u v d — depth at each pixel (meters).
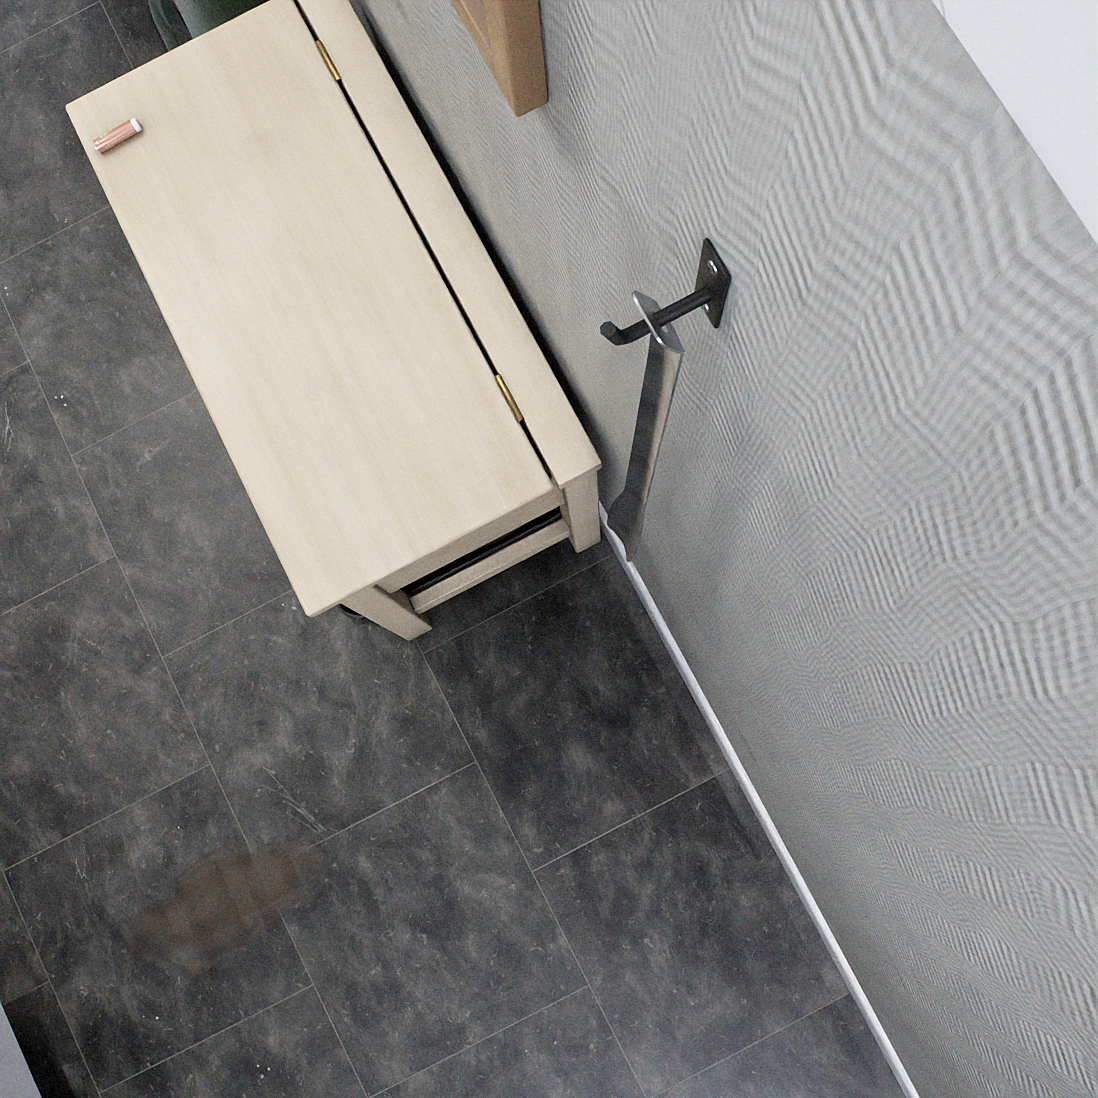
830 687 0.721
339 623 1.606
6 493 1.663
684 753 1.552
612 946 1.519
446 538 1.146
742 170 0.419
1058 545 0.326
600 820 1.545
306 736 1.585
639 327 0.530
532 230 0.946
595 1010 1.507
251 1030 1.528
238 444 1.174
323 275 1.197
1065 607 0.341
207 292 1.201
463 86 0.913
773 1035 1.490
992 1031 0.761
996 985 0.682
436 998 1.521
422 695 1.584
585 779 1.554
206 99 1.236
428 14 0.899
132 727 1.600
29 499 1.660
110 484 1.656
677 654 1.503
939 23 0.254
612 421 1.056
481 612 1.597
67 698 1.612
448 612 1.600
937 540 0.417
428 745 1.573
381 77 1.228
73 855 1.577
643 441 0.777
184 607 1.622
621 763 1.555
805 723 0.872
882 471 0.437
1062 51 0.218
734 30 0.362
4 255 1.722
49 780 1.595
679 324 0.628
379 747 1.577
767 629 0.830
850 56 0.300
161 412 1.669
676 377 0.587
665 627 1.508
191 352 1.192
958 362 0.330
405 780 1.568
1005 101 0.244
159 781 1.586
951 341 0.327
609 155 0.589
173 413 1.667
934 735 0.547
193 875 1.563
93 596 1.632
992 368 0.312
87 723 1.605
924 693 0.529
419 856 1.551
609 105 0.542
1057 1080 0.648
